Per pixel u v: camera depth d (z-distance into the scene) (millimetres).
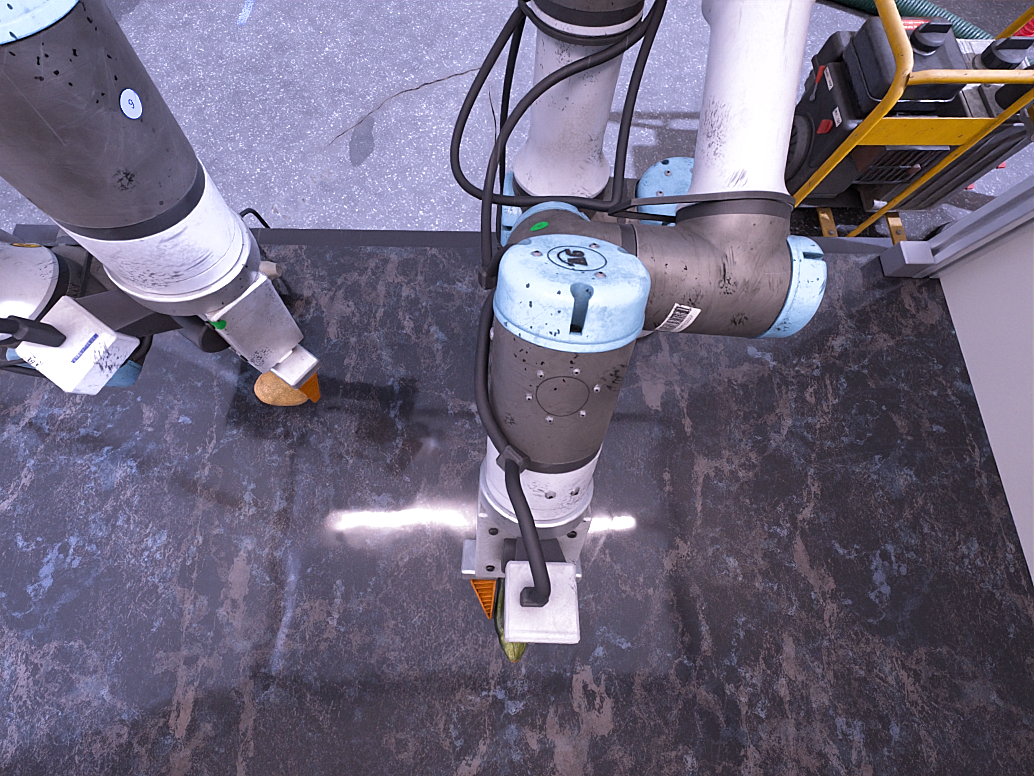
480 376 205
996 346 537
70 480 517
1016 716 460
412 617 480
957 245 547
